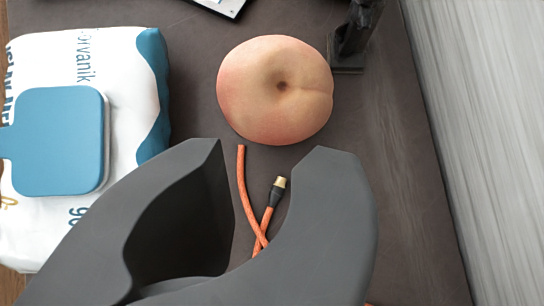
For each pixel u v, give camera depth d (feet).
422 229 0.867
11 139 0.707
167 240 0.373
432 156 0.894
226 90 0.710
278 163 0.897
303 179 0.368
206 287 0.253
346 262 0.268
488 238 0.760
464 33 0.717
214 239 0.476
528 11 0.544
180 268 0.413
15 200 0.733
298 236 0.291
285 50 0.676
